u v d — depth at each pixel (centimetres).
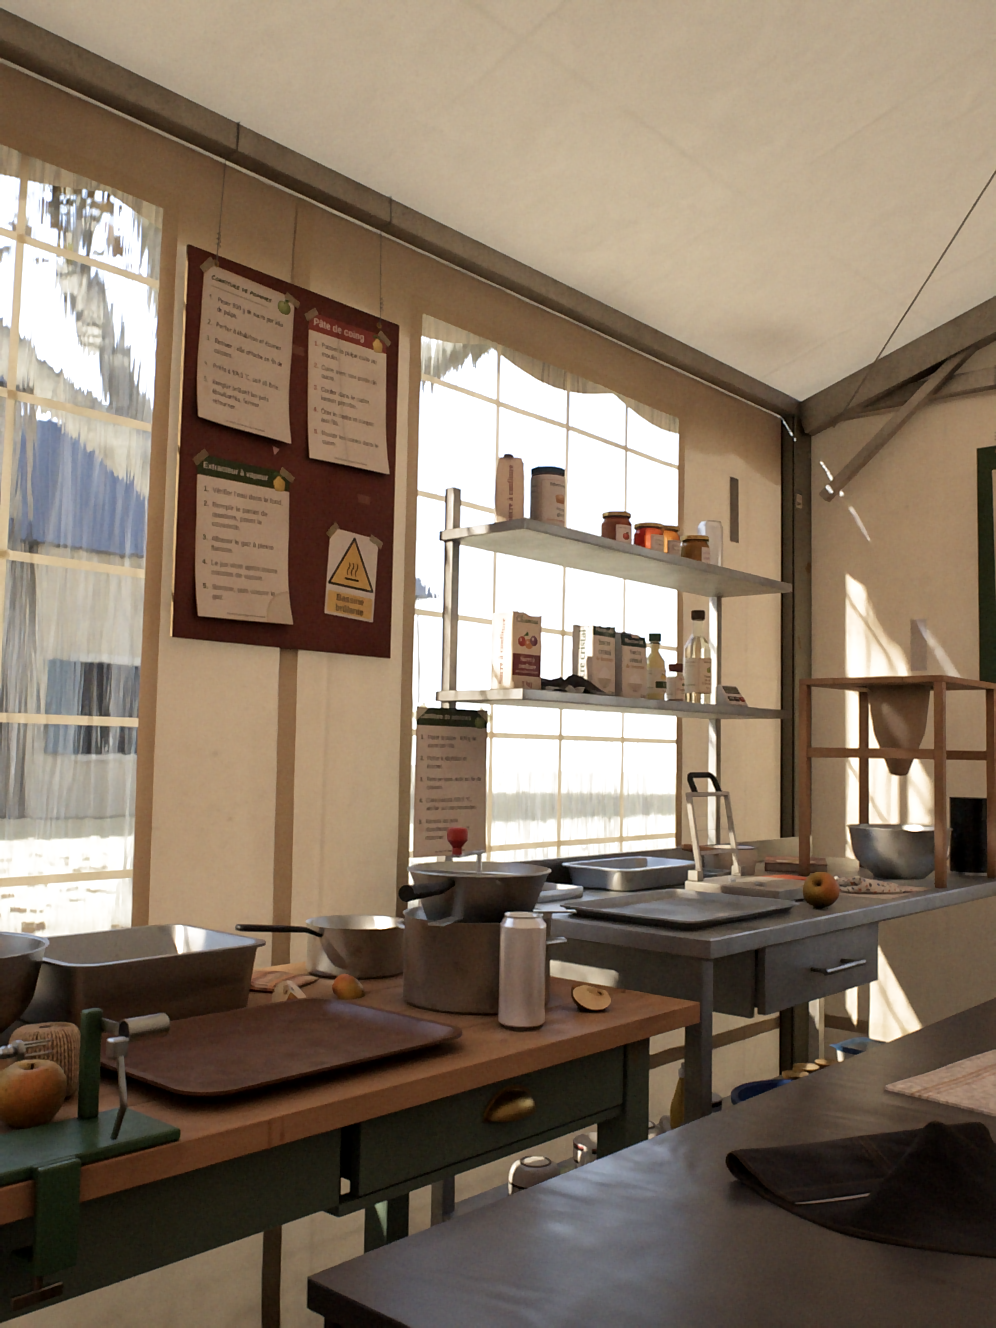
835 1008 371.6
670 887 267.4
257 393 225.0
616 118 240.3
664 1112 323.5
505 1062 151.5
